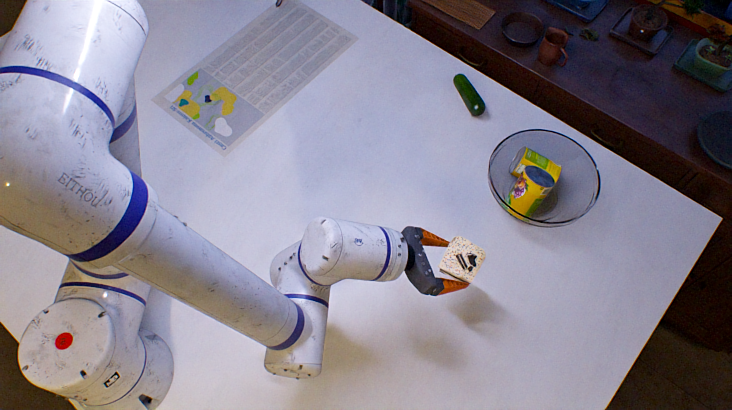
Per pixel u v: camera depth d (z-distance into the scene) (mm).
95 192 539
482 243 1349
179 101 1559
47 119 503
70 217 528
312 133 1506
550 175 1320
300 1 1745
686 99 1563
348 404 1174
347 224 945
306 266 944
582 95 1572
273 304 849
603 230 1364
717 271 1703
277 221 1380
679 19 1696
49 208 510
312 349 948
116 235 573
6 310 1275
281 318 871
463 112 1537
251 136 1502
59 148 506
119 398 1071
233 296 764
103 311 982
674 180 1565
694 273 1778
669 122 1526
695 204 1396
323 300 999
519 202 1316
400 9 2412
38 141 495
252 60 1630
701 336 1986
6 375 2033
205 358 1221
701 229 1363
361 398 1179
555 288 1293
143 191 604
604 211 1388
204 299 732
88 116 535
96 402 1041
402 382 1195
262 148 1483
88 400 1018
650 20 1627
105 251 578
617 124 1544
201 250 702
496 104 1549
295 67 1617
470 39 1693
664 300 1278
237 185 1429
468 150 1477
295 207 1398
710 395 1987
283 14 1719
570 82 1595
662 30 1684
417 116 1531
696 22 1668
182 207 1400
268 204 1403
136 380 1081
